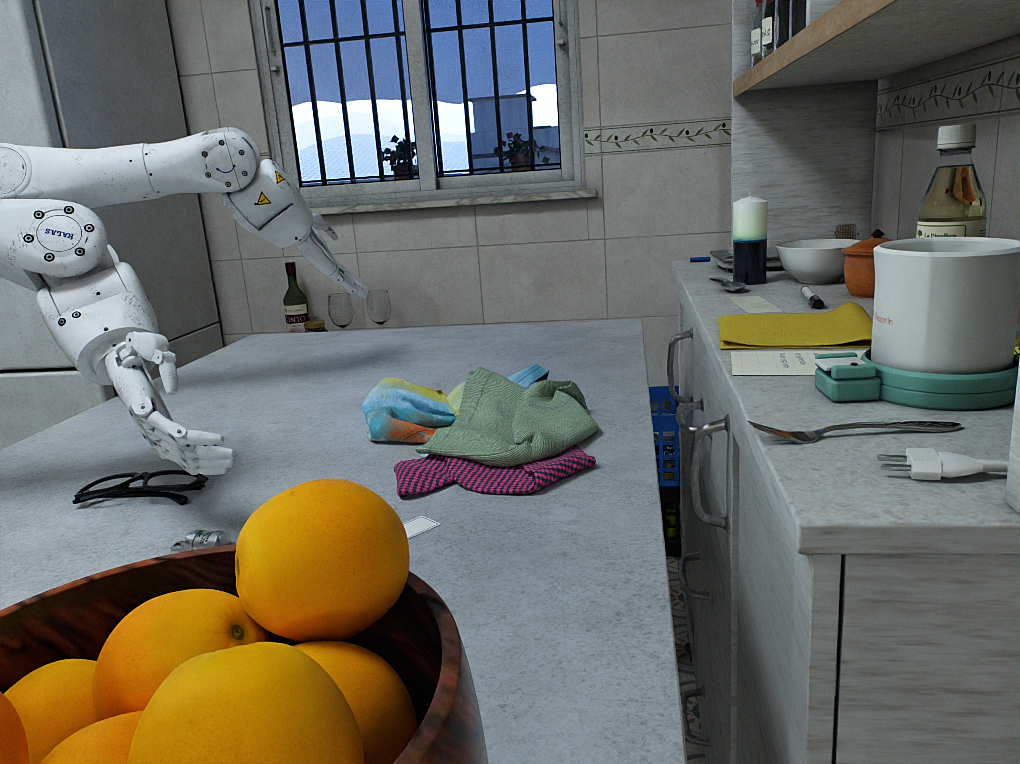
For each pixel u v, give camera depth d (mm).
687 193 2342
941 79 1313
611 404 1054
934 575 489
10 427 2111
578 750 434
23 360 2050
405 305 2557
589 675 497
